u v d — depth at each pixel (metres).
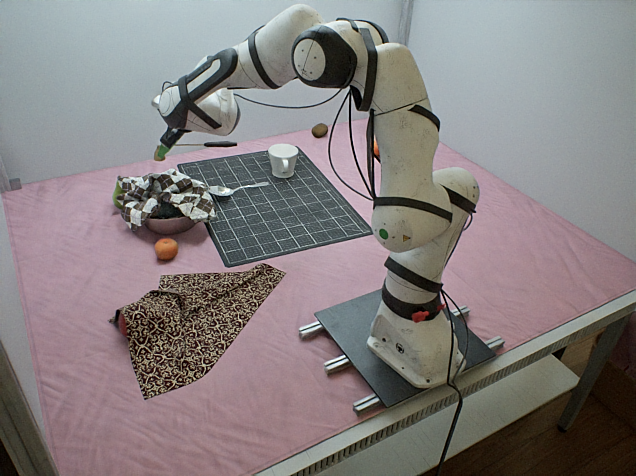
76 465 0.935
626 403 1.879
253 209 1.620
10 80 1.503
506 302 1.339
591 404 1.968
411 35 2.066
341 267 1.419
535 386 1.731
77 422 1.004
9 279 1.146
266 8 1.763
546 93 1.611
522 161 1.757
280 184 1.749
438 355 1.075
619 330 1.562
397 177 0.930
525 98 1.682
